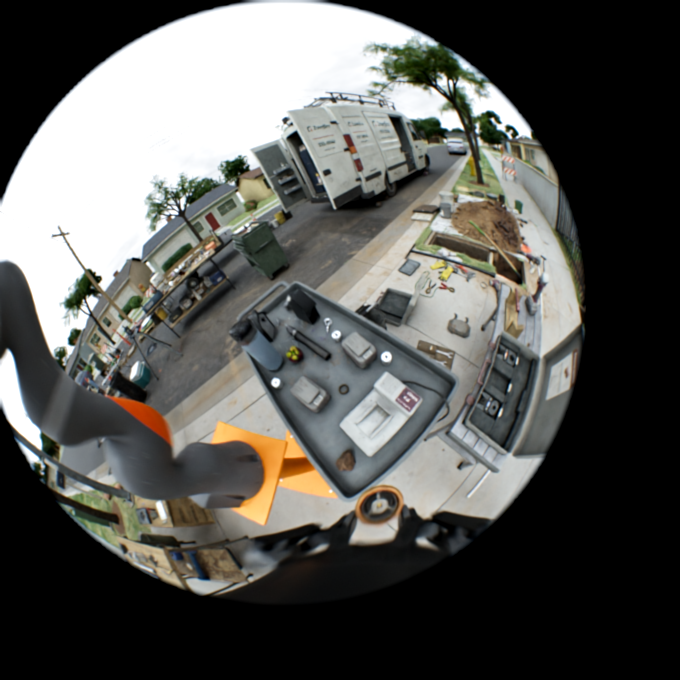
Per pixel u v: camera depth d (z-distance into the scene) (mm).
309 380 516
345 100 1941
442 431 476
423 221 2100
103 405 157
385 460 276
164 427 272
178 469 220
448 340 964
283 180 3612
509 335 327
